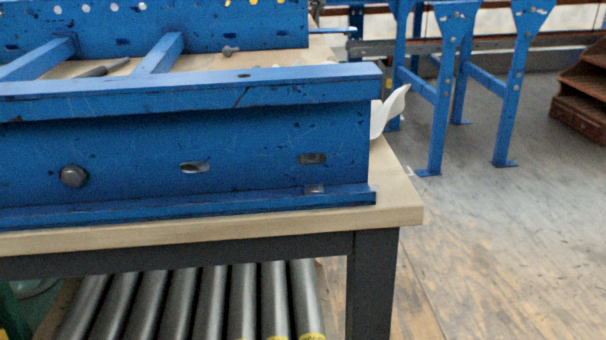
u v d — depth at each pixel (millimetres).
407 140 2209
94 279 857
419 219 323
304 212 314
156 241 313
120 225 308
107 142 309
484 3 2788
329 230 321
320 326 745
